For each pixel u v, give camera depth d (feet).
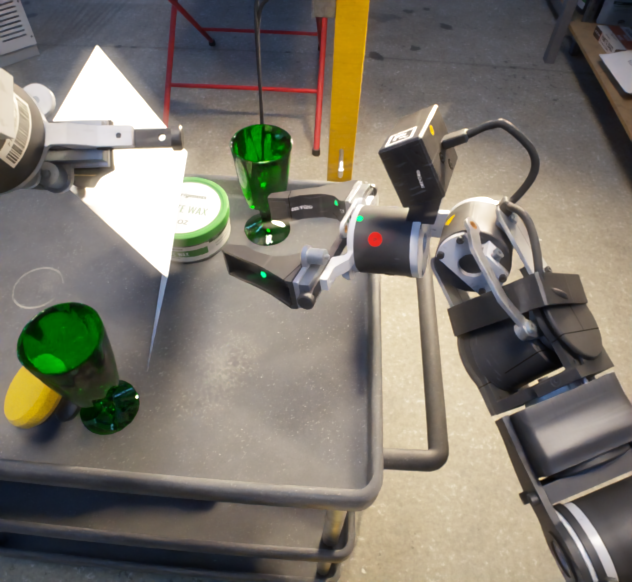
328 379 1.902
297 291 1.223
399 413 4.694
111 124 0.866
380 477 1.581
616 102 6.758
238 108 7.589
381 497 4.225
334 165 3.937
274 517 2.593
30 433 1.733
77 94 1.214
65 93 7.772
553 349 1.110
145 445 1.725
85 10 9.569
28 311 2.046
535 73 8.513
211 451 1.721
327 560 2.432
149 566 3.225
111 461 1.686
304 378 1.902
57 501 2.596
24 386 1.641
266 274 1.360
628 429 0.987
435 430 1.722
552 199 6.554
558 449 0.994
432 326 1.979
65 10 9.567
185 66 8.310
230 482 1.559
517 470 1.129
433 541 4.018
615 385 1.025
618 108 6.668
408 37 9.129
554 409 1.027
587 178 6.843
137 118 1.448
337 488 1.564
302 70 8.304
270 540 2.523
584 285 5.685
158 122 1.563
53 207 2.418
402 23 9.471
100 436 1.738
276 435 1.764
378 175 6.728
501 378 1.161
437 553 3.962
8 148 0.660
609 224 6.305
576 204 6.511
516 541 4.025
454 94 8.000
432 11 9.845
